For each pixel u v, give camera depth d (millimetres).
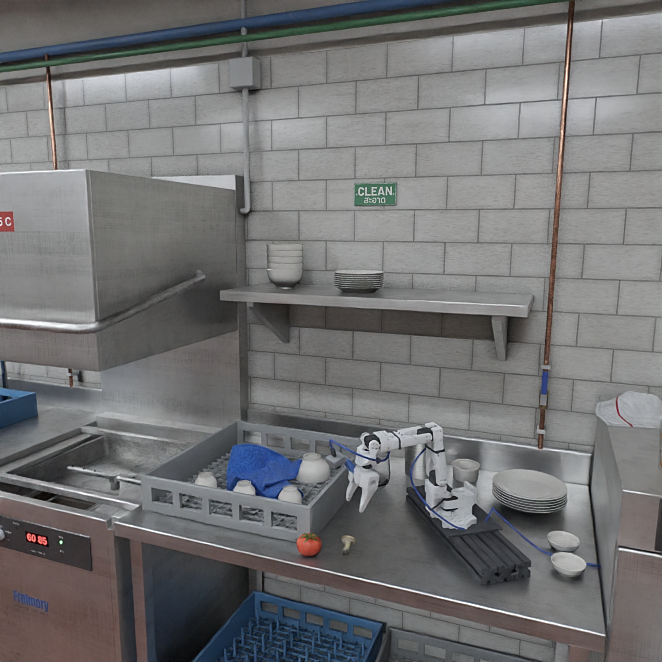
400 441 1323
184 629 1851
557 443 1768
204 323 1839
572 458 1740
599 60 1568
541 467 1777
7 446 2022
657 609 1056
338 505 1566
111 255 1436
